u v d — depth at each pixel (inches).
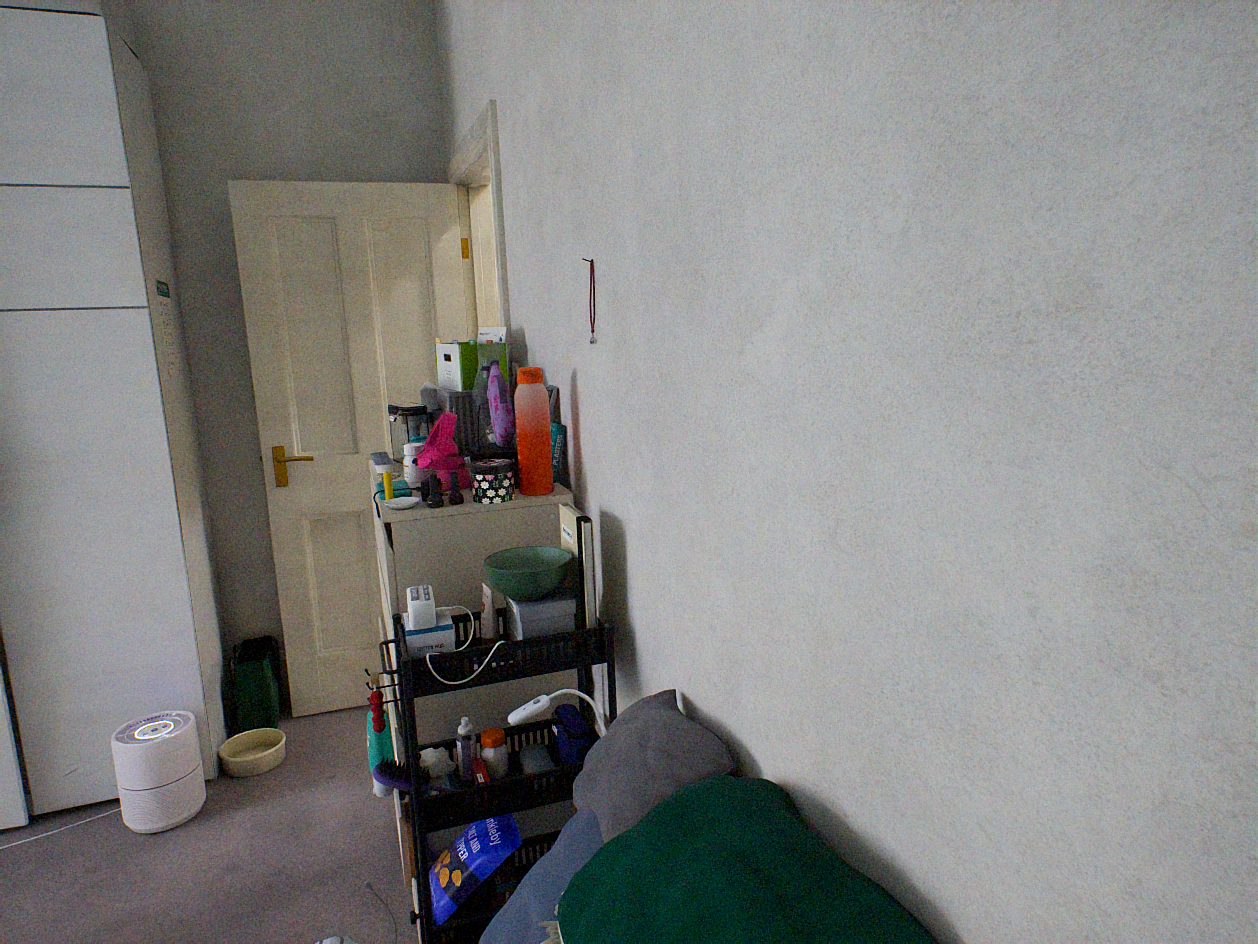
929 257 27.44
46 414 95.67
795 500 37.20
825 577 35.43
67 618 99.76
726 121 40.02
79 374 96.11
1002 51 23.82
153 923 84.15
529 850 73.36
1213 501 19.26
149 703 104.36
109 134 93.40
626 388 57.78
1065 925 24.74
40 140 91.41
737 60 38.44
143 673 103.56
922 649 29.73
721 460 44.17
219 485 124.40
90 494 98.44
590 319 63.28
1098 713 22.85
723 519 44.65
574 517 62.07
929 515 28.66
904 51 27.68
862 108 30.05
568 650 61.97
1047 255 22.97
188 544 106.21
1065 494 23.16
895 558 30.70
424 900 59.03
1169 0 19.18
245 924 83.41
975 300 25.67
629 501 59.53
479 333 93.38
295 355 117.54
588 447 68.32
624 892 33.62
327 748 116.66
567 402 73.33
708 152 42.17
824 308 33.55
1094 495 22.27
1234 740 19.36
